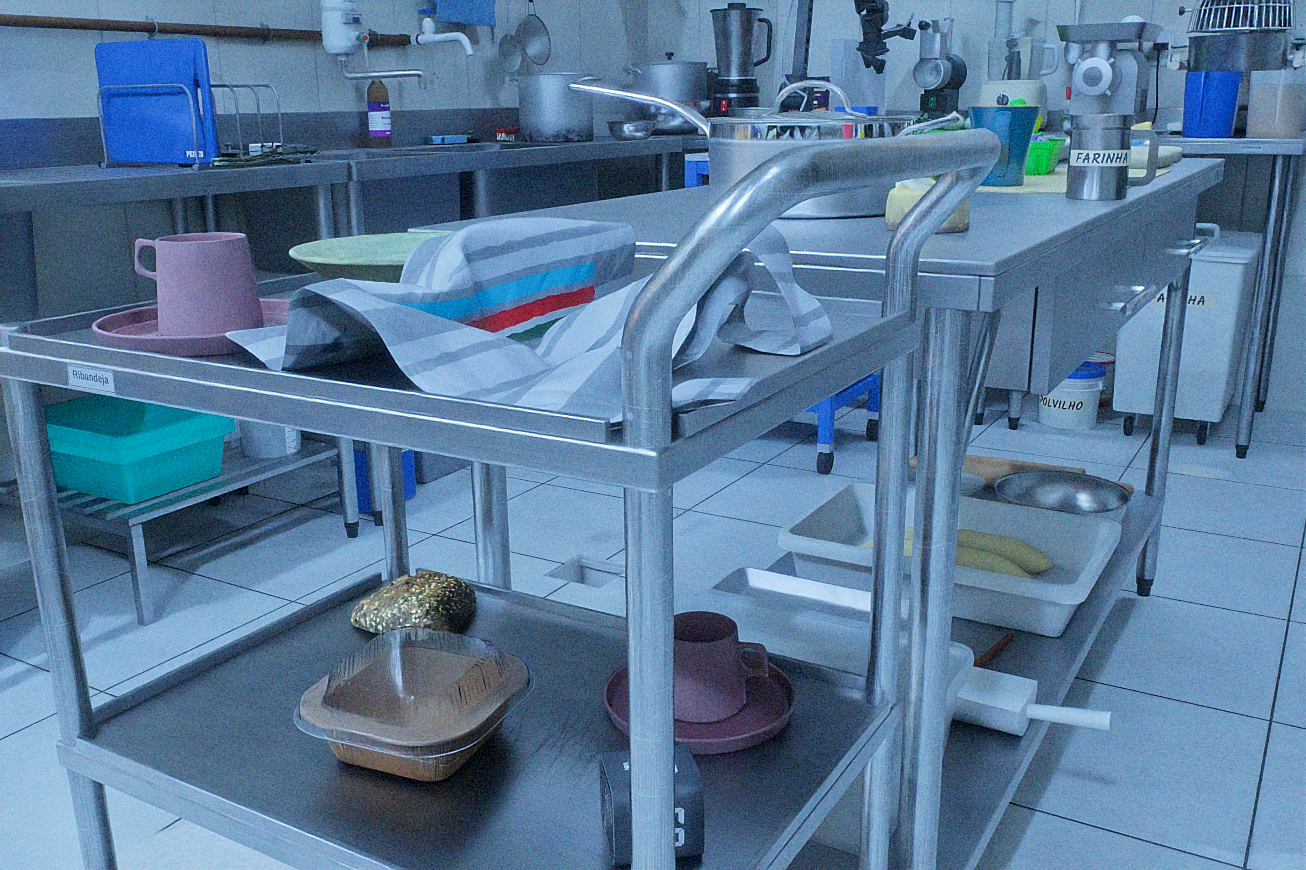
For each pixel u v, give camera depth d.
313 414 0.690
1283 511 2.928
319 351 0.740
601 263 0.864
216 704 0.994
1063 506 2.267
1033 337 1.186
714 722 0.946
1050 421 3.683
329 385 0.677
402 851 0.796
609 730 0.944
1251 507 2.959
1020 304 1.175
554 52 4.188
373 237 1.063
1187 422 3.724
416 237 1.074
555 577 2.631
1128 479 3.185
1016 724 1.467
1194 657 2.181
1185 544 2.724
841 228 1.151
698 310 0.802
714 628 0.988
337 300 0.680
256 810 0.823
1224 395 3.387
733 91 4.307
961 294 0.930
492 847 0.799
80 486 2.458
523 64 4.047
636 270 1.079
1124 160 1.396
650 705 0.617
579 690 1.009
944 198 0.843
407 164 2.766
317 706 0.883
